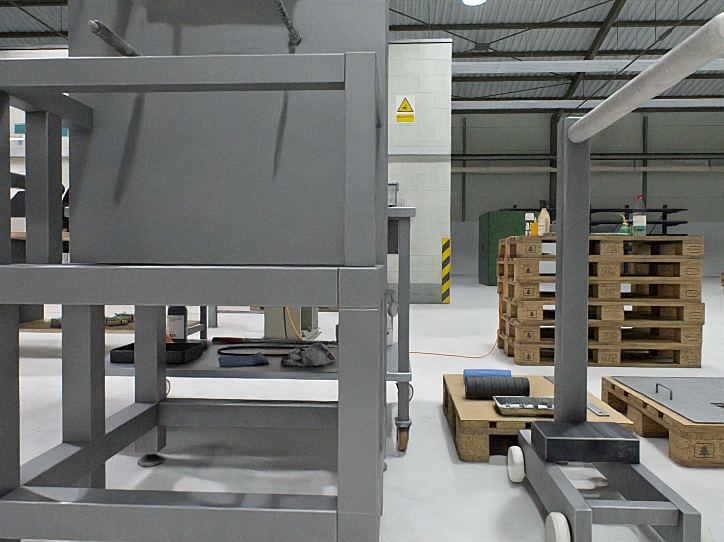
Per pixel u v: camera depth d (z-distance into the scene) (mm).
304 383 3226
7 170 1201
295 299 1113
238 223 1520
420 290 8774
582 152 1729
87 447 1499
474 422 1994
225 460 2002
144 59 1131
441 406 2743
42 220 1344
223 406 1922
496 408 2153
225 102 1516
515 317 4097
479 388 2260
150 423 1882
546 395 2359
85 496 1181
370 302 1103
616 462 1575
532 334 3800
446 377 2707
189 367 2142
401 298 2059
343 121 1499
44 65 1143
